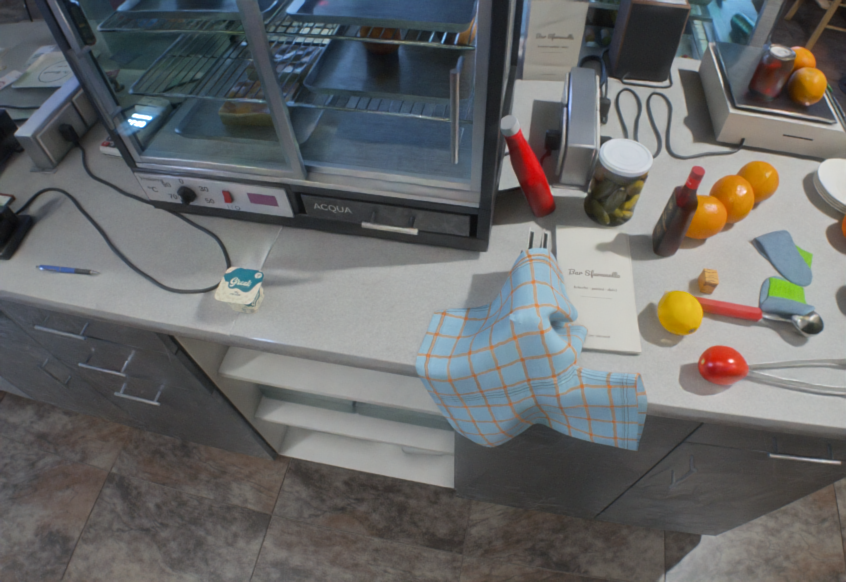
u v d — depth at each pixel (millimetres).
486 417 774
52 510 1503
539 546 1474
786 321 752
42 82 1211
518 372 698
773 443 792
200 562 1435
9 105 1151
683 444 874
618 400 703
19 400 1731
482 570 1436
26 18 3679
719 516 1213
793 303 758
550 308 671
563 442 961
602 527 1503
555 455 1028
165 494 1553
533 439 975
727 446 852
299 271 838
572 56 1116
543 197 851
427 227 817
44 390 1470
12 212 869
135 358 1032
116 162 1012
